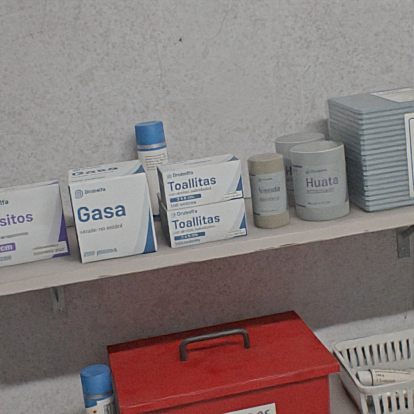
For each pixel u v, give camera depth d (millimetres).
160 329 1451
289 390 1267
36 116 1336
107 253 1176
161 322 1449
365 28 1397
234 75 1377
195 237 1197
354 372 1491
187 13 1342
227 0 1348
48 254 1218
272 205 1220
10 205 1192
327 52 1395
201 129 1387
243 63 1375
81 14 1314
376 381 1417
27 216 1200
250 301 1469
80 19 1315
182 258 1177
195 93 1372
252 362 1296
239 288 1460
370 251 1487
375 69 1416
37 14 1302
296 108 1407
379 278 1502
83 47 1325
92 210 1159
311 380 1270
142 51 1342
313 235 1204
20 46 1308
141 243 1181
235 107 1389
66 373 1439
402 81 1429
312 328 1501
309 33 1383
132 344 1418
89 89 1341
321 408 1286
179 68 1359
